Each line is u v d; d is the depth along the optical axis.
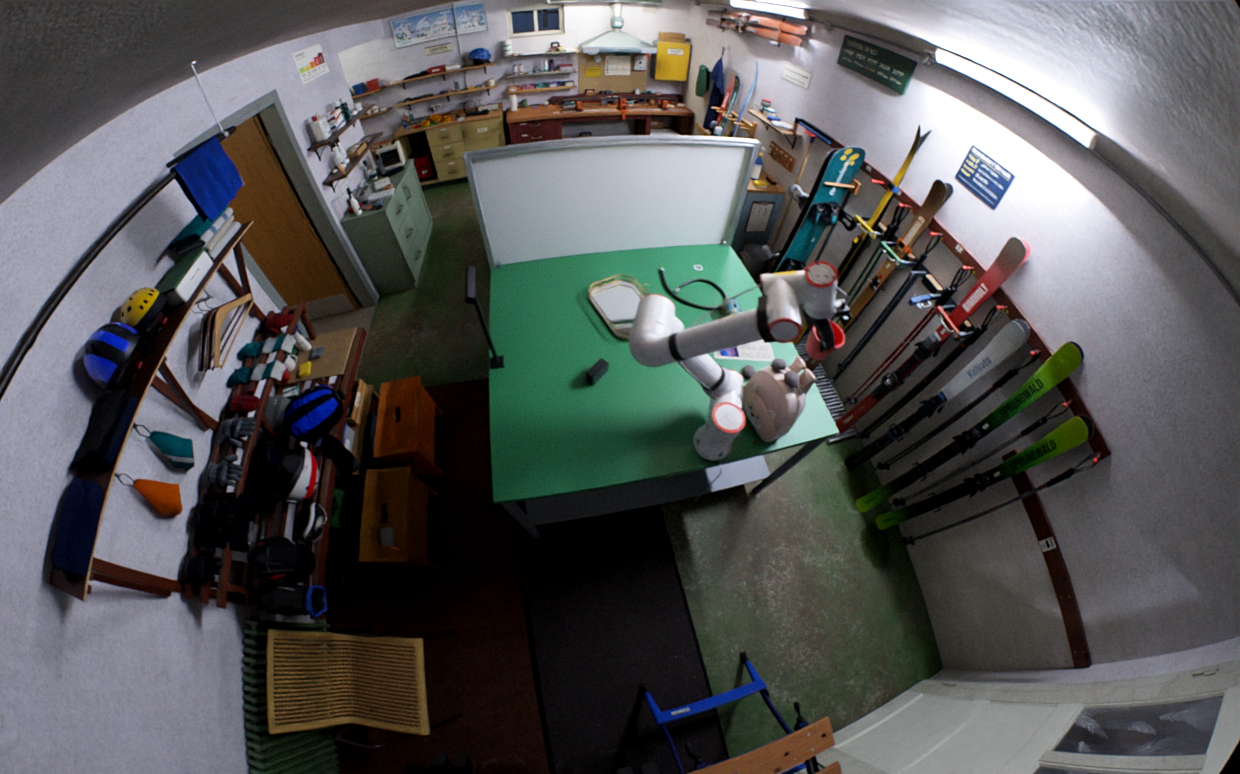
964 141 1.074
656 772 0.882
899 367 1.727
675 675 1.521
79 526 0.332
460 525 1.993
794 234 2.320
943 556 1.493
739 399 1.215
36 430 0.316
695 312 1.722
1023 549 0.973
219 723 0.618
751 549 1.908
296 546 1.072
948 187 1.252
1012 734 0.463
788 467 1.692
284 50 1.392
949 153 1.186
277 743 0.767
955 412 1.468
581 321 1.683
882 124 1.543
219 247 1.019
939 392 1.438
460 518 2.018
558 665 1.561
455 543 1.929
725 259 1.972
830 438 2.298
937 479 1.595
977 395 1.317
